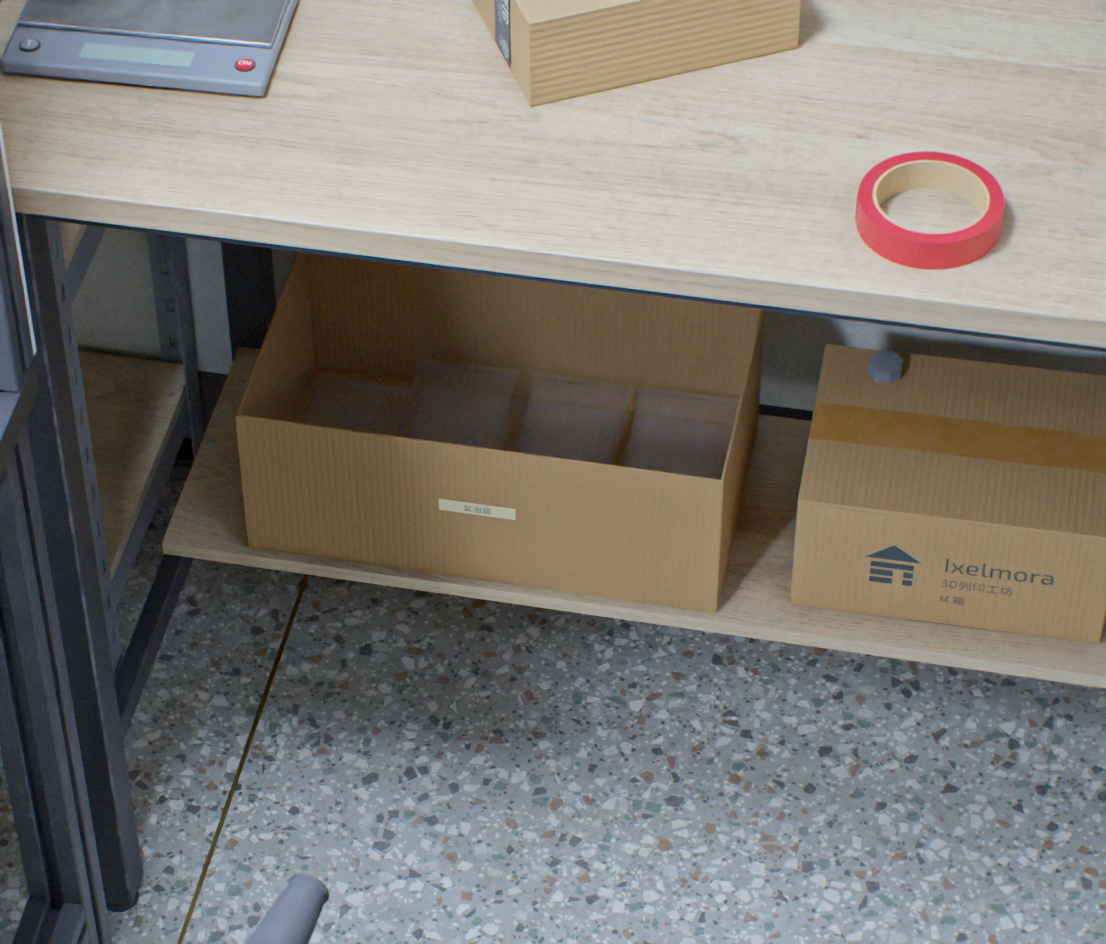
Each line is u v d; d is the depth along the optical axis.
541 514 2.858
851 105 2.323
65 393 2.511
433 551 2.925
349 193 2.270
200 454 3.066
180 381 3.285
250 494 2.924
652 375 3.047
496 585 2.934
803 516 2.821
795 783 3.044
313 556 2.966
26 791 2.587
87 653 2.695
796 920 2.930
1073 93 2.325
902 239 2.183
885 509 2.797
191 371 3.285
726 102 2.330
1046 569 2.807
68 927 2.668
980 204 2.229
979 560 2.816
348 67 2.372
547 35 2.290
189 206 2.265
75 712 2.756
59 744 2.545
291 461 2.881
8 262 2.225
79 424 2.917
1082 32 2.376
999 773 3.045
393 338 3.087
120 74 2.354
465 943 2.923
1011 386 2.901
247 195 2.272
